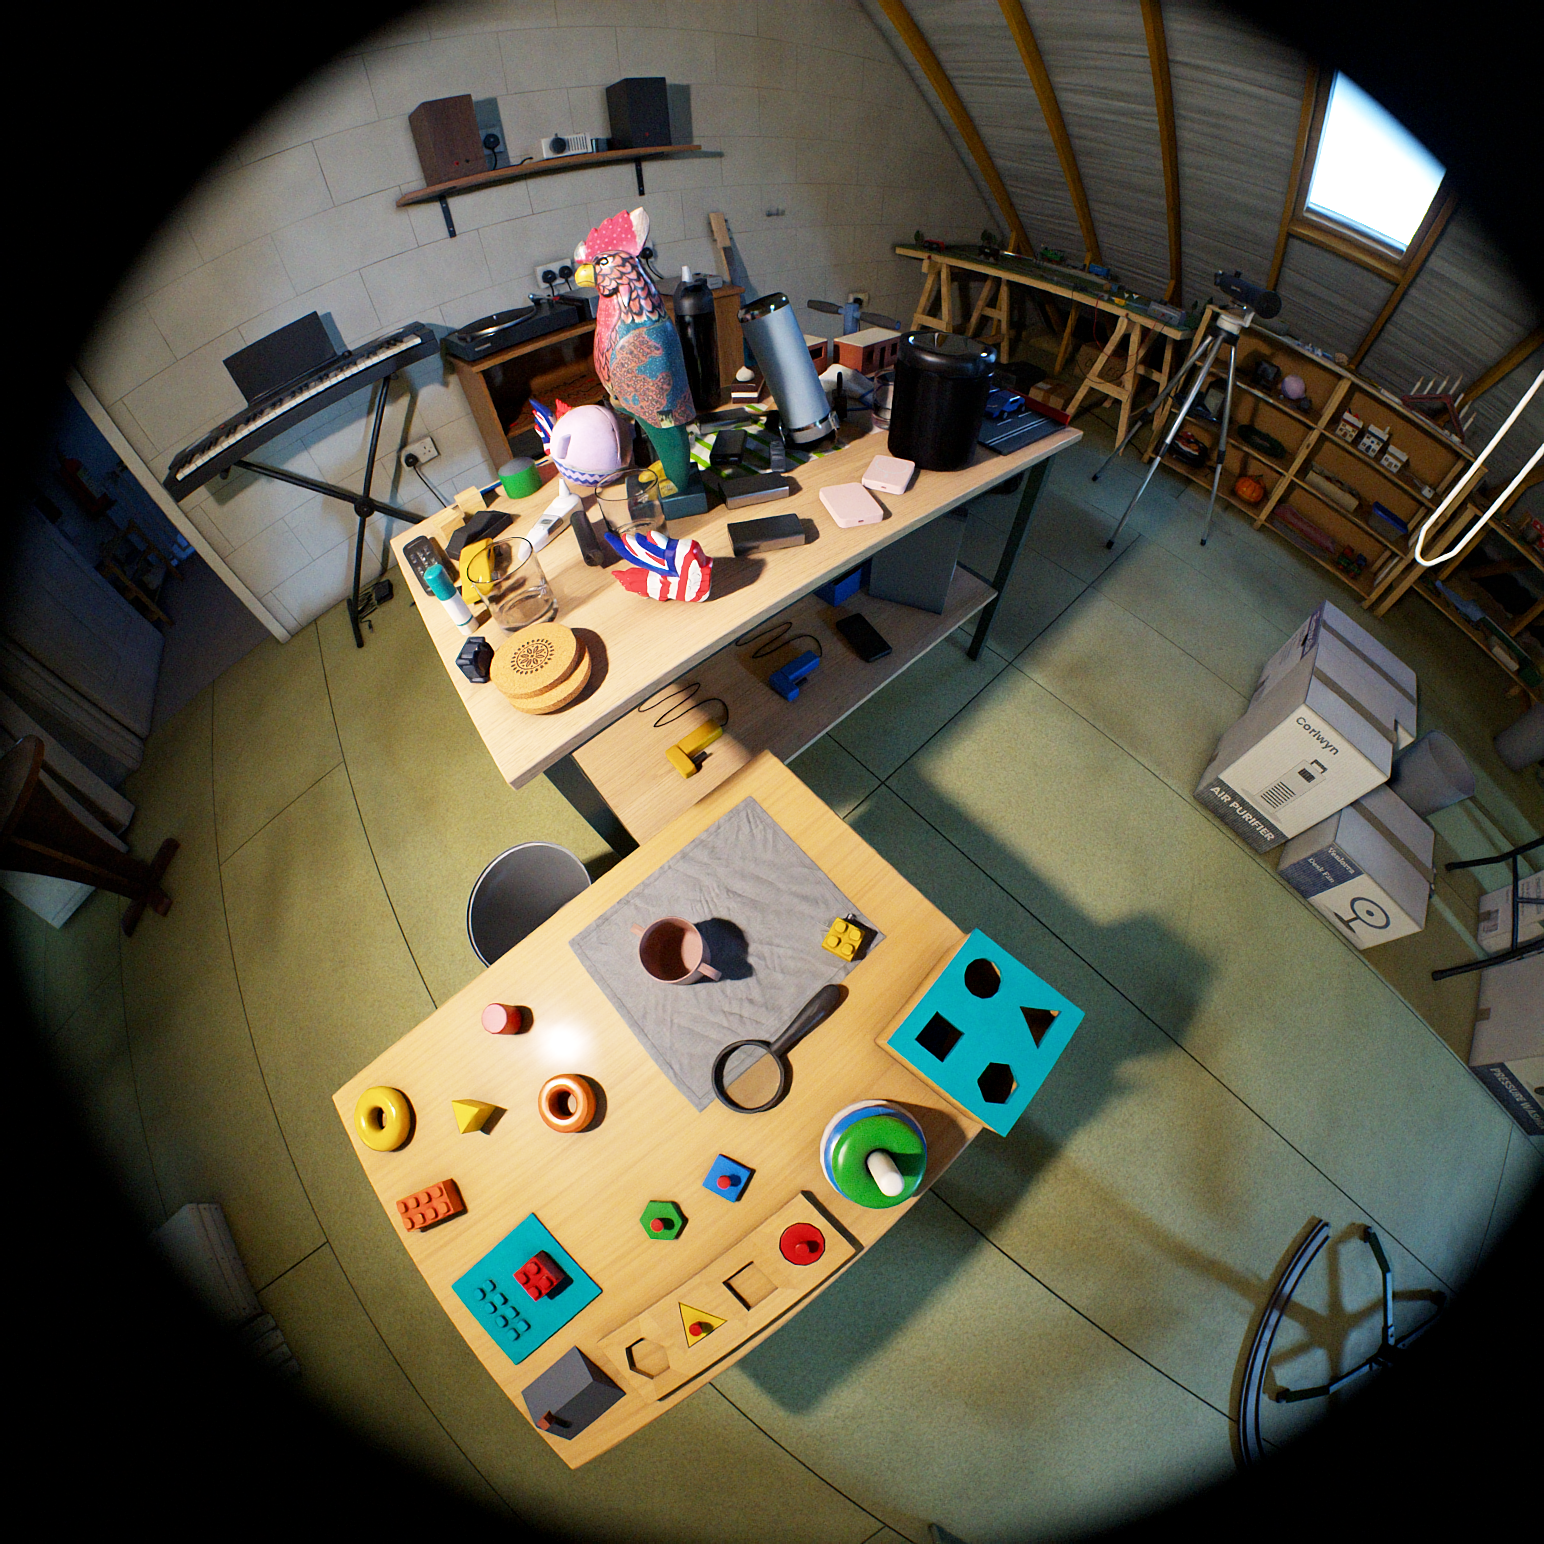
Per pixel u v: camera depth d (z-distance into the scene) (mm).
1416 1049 835
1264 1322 548
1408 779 1127
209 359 808
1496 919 933
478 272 1279
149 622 1545
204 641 1582
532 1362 311
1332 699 895
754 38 1105
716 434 816
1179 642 1616
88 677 998
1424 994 914
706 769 981
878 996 572
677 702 1065
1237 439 1979
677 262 1757
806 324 2452
